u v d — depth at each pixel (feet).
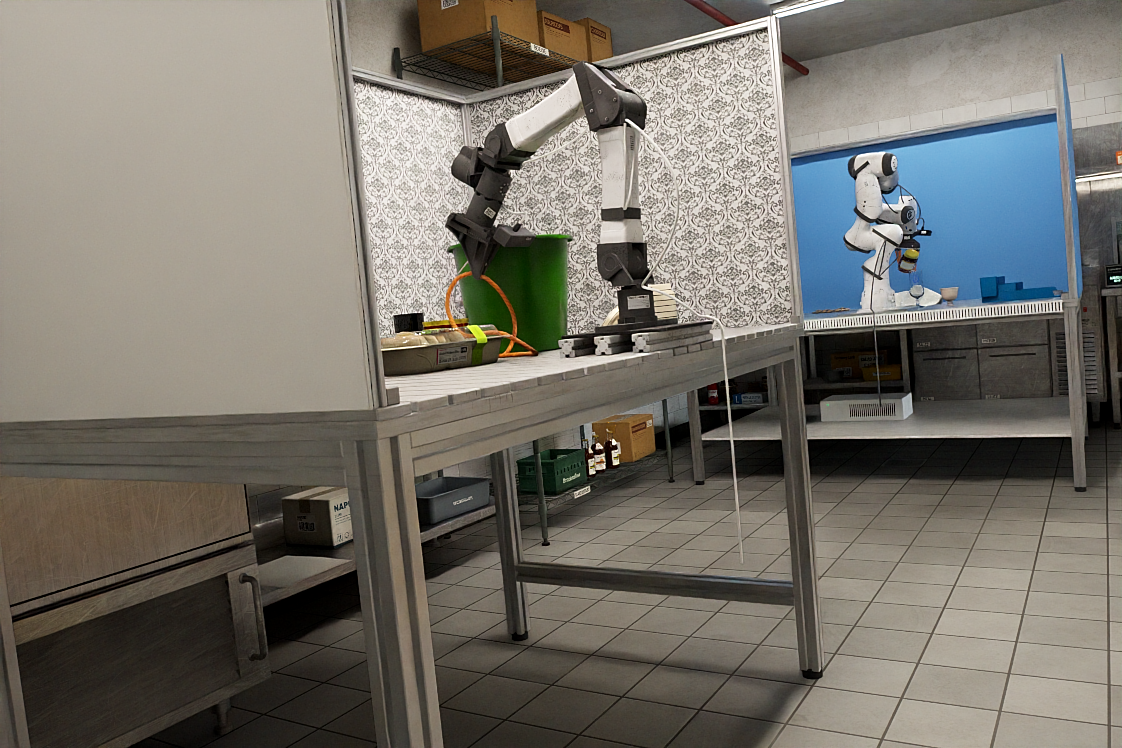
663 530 11.818
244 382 2.972
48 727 5.390
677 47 7.001
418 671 2.895
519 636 8.246
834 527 11.127
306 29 2.671
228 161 2.908
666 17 15.854
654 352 4.467
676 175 7.182
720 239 7.043
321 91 2.663
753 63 6.766
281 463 3.046
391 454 2.860
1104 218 16.973
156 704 5.997
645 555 10.707
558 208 7.782
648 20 15.928
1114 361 15.659
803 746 5.810
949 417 14.170
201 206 3.000
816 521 11.505
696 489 14.212
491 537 12.342
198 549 6.328
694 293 7.203
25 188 3.557
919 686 6.504
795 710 6.329
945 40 18.160
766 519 11.865
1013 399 15.469
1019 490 12.054
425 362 4.572
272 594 8.110
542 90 7.748
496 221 8.134
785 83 19.999
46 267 3.531
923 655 7.040
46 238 3.511
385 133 7.249
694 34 17.021
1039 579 8.497
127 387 3.322
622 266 4.870
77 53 3.286
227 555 6.532
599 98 4.827
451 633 8.626
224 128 2.902
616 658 7.612
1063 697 6.096
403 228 7.381
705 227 7.098
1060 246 15.129
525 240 5.564
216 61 2.892
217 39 2.879
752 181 6.863
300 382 2.832
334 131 2.651
